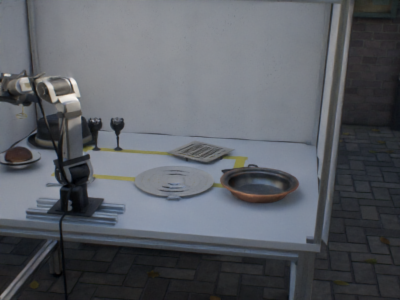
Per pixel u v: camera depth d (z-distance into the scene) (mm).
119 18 2425
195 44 2423
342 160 4512
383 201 3812
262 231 1752
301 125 2498
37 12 2470
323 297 2779
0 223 1813
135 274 2940
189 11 2372
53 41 2510
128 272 2963
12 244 3210
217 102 2503
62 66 2543
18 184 2050
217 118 2531
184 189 2008
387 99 5249
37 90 1704
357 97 5279
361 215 3618
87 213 1771
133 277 2914
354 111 5330
